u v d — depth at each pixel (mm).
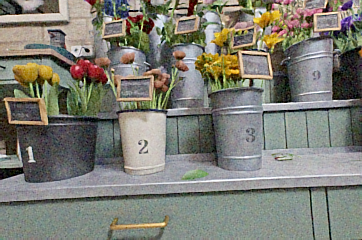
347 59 881
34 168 502
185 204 458
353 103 726
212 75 625
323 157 659
